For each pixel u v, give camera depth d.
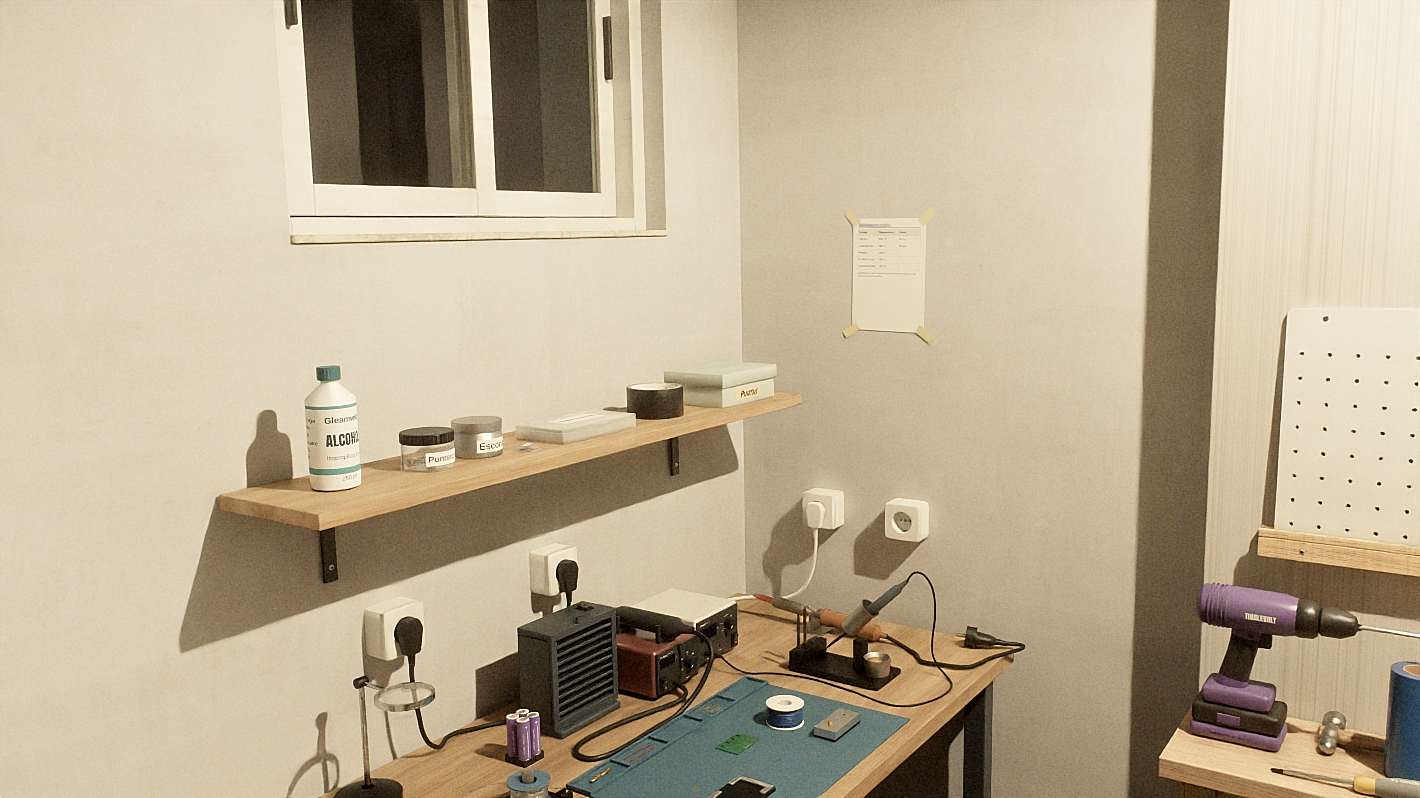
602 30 2.041
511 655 1.831
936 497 2.125
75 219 1.227
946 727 2.175
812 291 2.220
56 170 1.208
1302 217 1.630
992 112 1.970
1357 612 1.656
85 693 1.270
